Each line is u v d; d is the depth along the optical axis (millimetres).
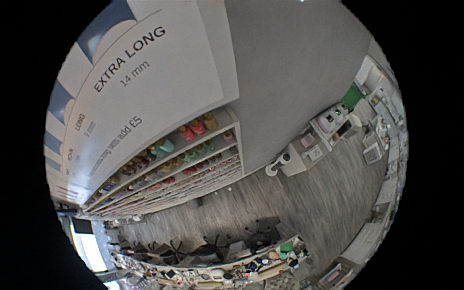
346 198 1177
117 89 71
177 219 1795
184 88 125
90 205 255
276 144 988
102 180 167
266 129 578
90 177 124
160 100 121
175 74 102
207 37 78
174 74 102
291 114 550
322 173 1614
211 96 157
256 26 123
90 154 94
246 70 223
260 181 1864
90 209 318
